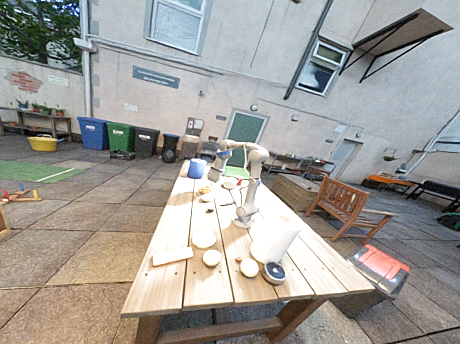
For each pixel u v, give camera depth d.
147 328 0.485
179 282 0.412
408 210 3.856
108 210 1.533
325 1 3.351
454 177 5.189
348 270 0.583
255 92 3.970
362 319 0.994
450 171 5.298
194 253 0.515
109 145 3.498
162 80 3.509
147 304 0.350
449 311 1.188
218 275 0.455
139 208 1.669
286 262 0.559
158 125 3.944
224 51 3.459
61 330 0.681
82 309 0.764
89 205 1.549
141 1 2.889
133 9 2.919
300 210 2.359
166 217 0.673
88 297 0.816
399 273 0.916
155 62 3.343
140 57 3.261
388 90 4.570
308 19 3.448
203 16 3.179
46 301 0.766
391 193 5.715
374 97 4.599
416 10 2.687
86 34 2.866
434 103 5.060
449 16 2.762
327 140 5.016
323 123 4.713
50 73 3.139
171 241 0.546
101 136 3.370
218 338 0.667
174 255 0.478
